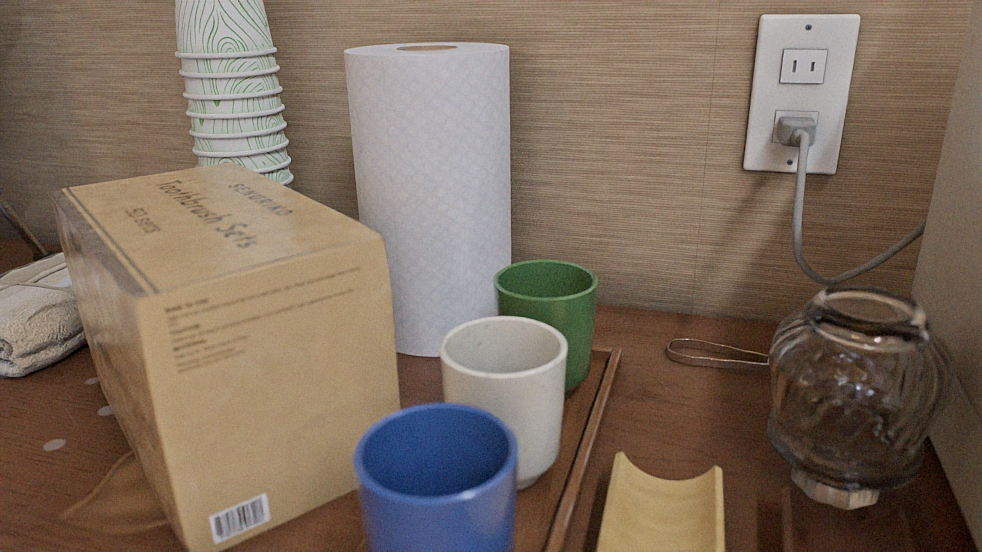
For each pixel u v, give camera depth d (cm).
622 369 53.6
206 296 32.2
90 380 53.3
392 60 47.8
